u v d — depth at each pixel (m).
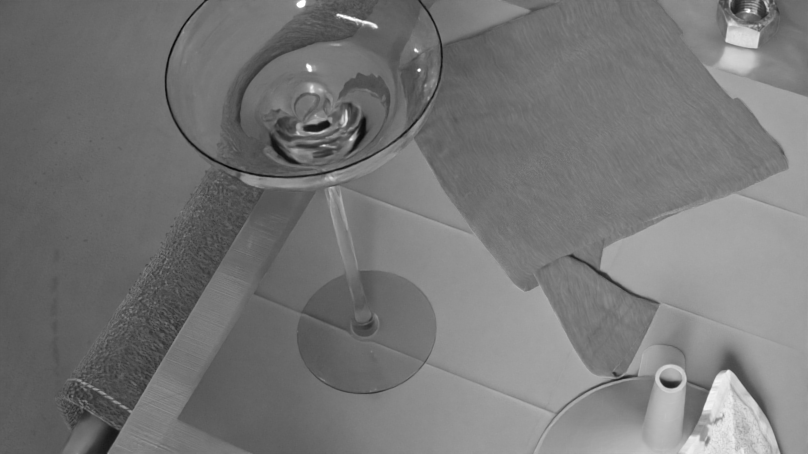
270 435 0.644
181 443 0.643
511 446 0.638
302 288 0.695
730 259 0.698
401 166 0.741
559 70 0.760
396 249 0.708
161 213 1.771
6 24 1.988
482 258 0.703
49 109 1.885
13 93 1.905
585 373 0.661
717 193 0.711
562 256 0.682
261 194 0.810
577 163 0.721
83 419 0.726
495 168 0.723
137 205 1.780
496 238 0.693
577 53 0.769
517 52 0.771
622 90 0.759
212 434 0.645
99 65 1.932
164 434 0.646
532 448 0.637
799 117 0.753
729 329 0.673
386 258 0.705
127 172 1.814
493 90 0.751
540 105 0.749
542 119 0.746
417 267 0.701
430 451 0.637
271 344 0.675
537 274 0.684
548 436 0.629
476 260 0.703
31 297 1.695
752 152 0.727
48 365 1.634
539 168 0.722
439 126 0.732
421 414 0.649
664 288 0.689
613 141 0.731
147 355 0.736
